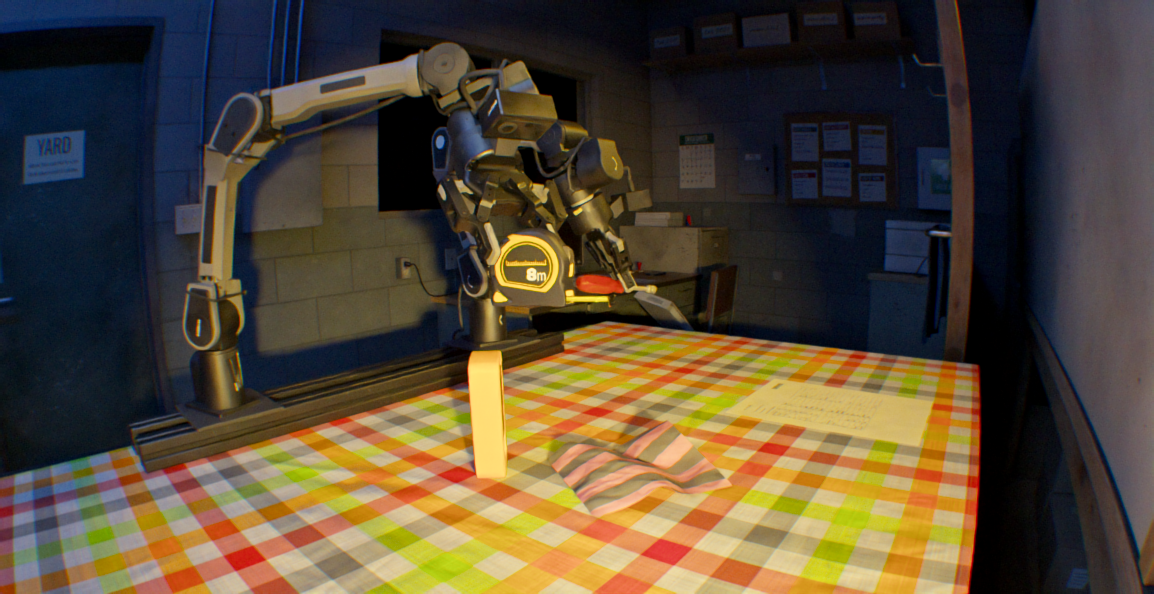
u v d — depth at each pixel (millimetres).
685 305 3640
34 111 1431
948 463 601
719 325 4162
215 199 656
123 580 362
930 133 3196
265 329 2335
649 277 3596
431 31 2830
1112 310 493
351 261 2660
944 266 1594
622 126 4239
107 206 1797
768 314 4171
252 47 2083
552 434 784
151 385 2030
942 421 737
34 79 1394
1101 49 447
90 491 503
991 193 2994
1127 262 433
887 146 3399
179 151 1914
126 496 513
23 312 1515
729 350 1229
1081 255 698
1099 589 382
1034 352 1411
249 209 2118
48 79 1450
